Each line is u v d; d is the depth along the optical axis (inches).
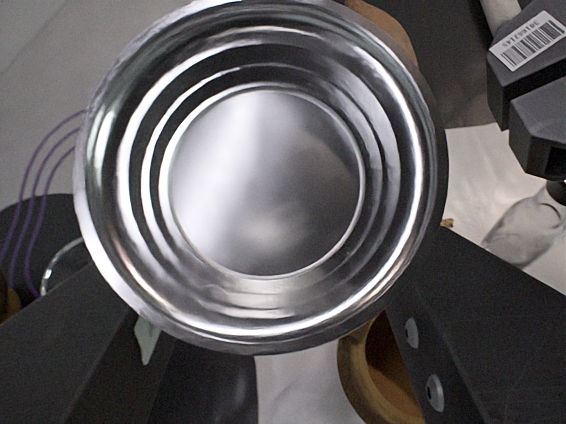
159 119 3.11
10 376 2.66
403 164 2.83
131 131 2.94
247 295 2.90
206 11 2.89
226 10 2.92
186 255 3.09
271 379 15.88
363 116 3.04
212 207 3.17
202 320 2.72
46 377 2.62
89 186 2.79
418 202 2.77
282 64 3.12
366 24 2.70
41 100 24.37
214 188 3.19
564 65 3.77
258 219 3.14
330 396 15.26
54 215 20.89
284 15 2.95
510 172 17.30
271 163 3.20
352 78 2.99
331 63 3.00
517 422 2.07
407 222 2.76
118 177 2.90
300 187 3.16
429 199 2.72
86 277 3.74
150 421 16.11
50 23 27.07
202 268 3.07
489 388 2.27
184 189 3.20
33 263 20.00
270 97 3.27
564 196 10.20
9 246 20.67
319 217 3.12
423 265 3.46
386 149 3.00
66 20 26.88
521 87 3.94
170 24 2.77
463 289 3.12
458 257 3.54
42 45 26.34
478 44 20.11
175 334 2.48
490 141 18.02
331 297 2.72
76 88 24.21
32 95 24.69
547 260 15.69
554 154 4.27
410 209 2.78
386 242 2.76
